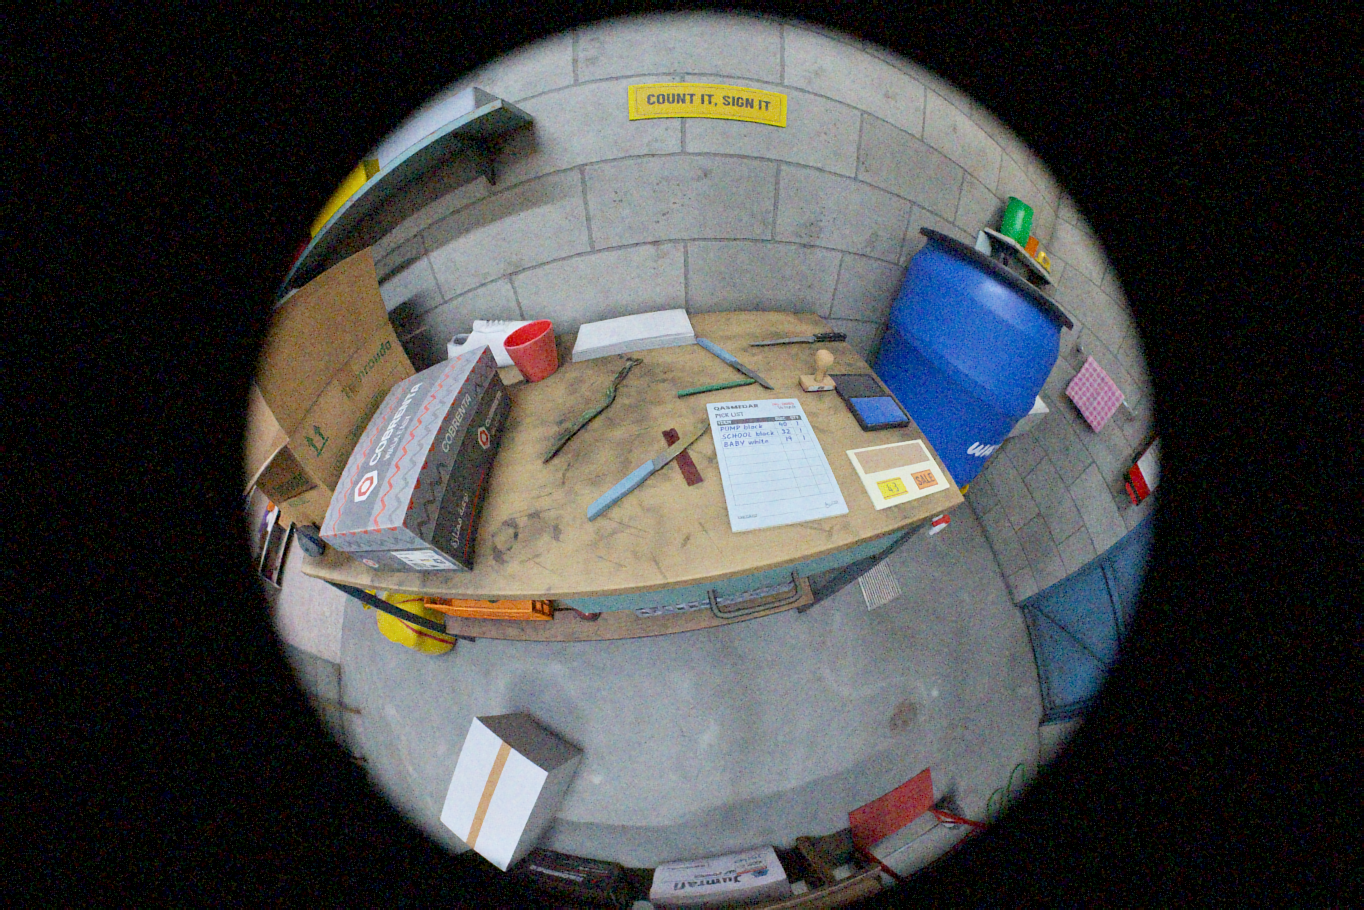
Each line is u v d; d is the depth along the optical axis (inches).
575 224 17.15
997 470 41.79
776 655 36.84
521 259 18.05
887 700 29.99
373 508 7.21
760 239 21.10
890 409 17.39
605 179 14.57
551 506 13.64
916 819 12.97
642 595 13.06
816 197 17.55
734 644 38.17
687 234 20.05
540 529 12.84
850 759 24.81
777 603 13.57
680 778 25.07
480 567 11.37
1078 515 20.44
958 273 13.21
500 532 12.61
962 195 13.68
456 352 19.44
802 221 19.65
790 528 12.99
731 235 20.58
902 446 15.91
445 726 23.22
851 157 13.61
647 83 7.75
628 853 14.87
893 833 12.46
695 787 24.12
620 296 23.71
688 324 23.19
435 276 15.49
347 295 6.66
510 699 29.97
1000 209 12.90
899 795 17.83
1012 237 13.48
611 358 21.55
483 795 12.26
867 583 42.63
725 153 14.11
